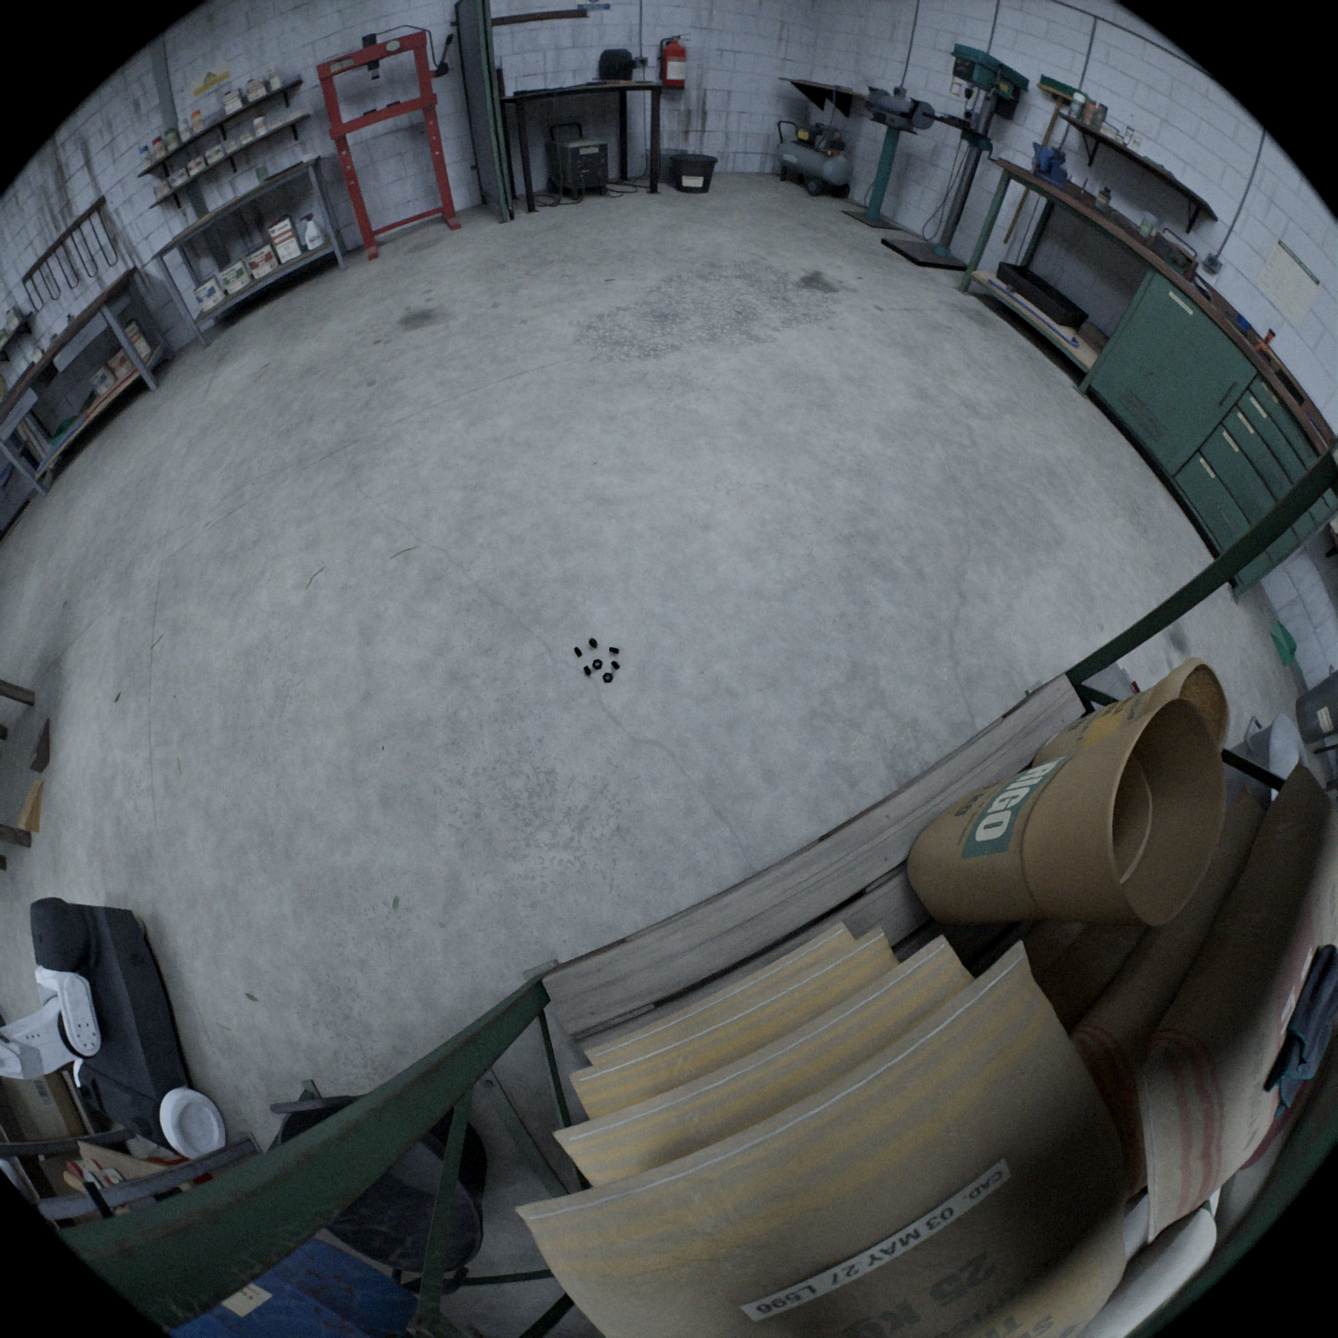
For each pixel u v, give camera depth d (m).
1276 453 0.750
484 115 1.474
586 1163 0.322
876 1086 0.253
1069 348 1.552
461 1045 0.375
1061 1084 0.189
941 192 1.921
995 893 0.519
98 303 0.919
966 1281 0.116
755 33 1.404
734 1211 0.197
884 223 2.314
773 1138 0.241
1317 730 0.875
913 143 1.765
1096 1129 0.159
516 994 0.633
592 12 1.087
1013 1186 0.152
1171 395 1.154
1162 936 0.384
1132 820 0.479
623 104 1.859
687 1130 0.333
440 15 0.773
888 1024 0.368
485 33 0.893
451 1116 0.654
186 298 1.648
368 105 1.236
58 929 0.457
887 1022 0.371
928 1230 0.146
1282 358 0.610
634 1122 0.350
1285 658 1.106
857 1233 0.156
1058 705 0.874
